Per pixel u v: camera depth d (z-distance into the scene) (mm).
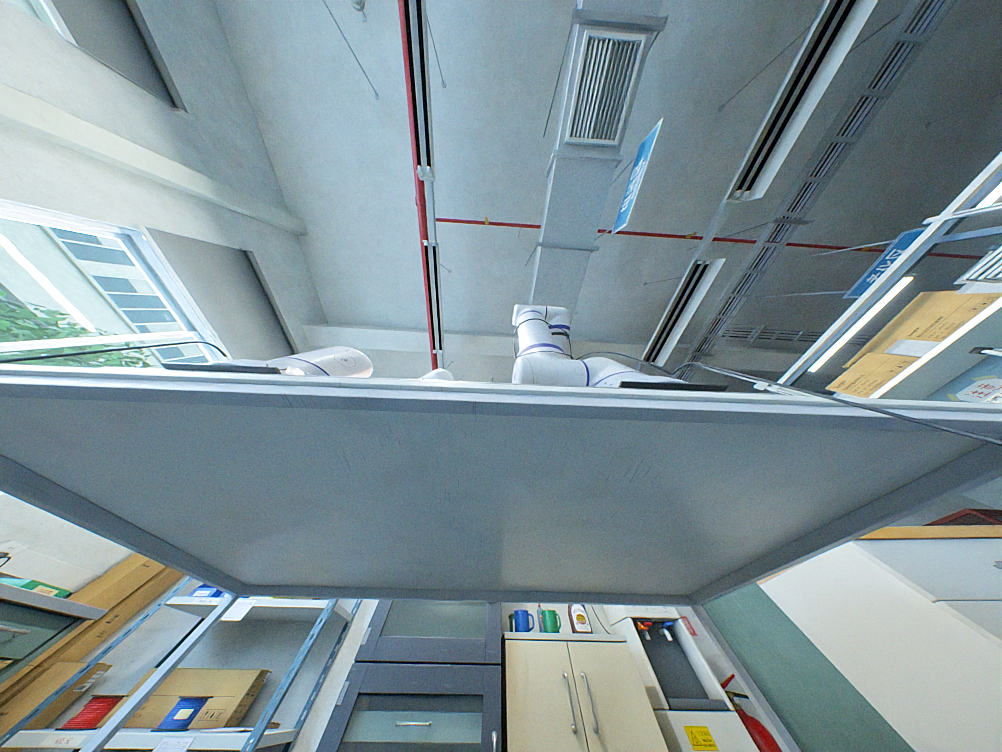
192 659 1056
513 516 495
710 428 333
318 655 1091
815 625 771
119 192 1105
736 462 379
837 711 1087
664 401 296
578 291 1671
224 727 826
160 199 1237
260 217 1668
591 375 492
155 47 1143
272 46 1468
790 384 1525
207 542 591
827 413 280
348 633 1169
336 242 2091
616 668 868
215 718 838
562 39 1443
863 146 1704
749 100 1580
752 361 2376
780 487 421
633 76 1082
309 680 1018
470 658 848
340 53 1482
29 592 710
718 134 1675
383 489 437
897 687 609
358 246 2108
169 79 1198
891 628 612
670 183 1834
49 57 913
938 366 908
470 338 2256
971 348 862
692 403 293
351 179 1838
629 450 364
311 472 407
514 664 863
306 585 802
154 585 1219
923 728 574
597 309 2422
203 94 1367
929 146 1701
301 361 446
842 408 300
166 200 1259
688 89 1555
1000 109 1594
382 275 2249
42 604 734
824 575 739
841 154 1419
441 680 794
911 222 1967
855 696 1135
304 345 2252
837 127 1324
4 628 670
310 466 396
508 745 701
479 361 2803
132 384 273
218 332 1536
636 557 624
